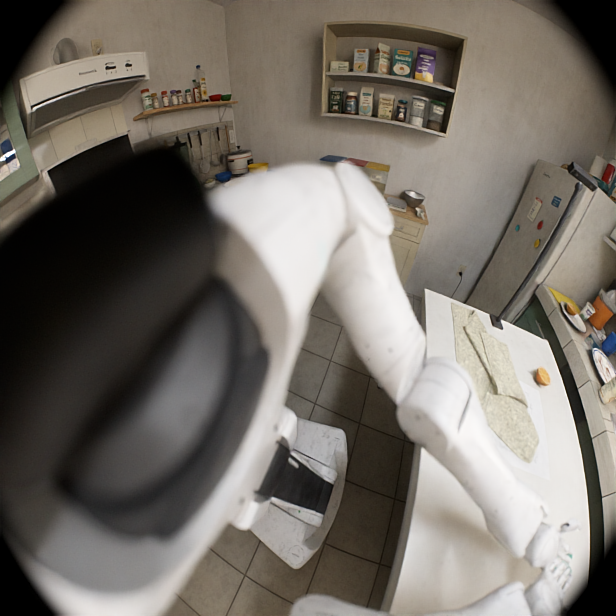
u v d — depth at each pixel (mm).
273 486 366
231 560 678
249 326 115
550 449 324
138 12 423
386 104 972
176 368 53
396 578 241
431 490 339
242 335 78
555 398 420
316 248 120
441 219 1413
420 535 283
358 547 742
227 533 763
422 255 1682
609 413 243
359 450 1076
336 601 146
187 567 62
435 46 701
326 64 913
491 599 96
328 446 776
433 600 192
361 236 183
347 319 232
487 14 407
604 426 230
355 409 1241
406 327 214
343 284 213
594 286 526
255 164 1565
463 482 198
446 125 884
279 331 117
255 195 95
